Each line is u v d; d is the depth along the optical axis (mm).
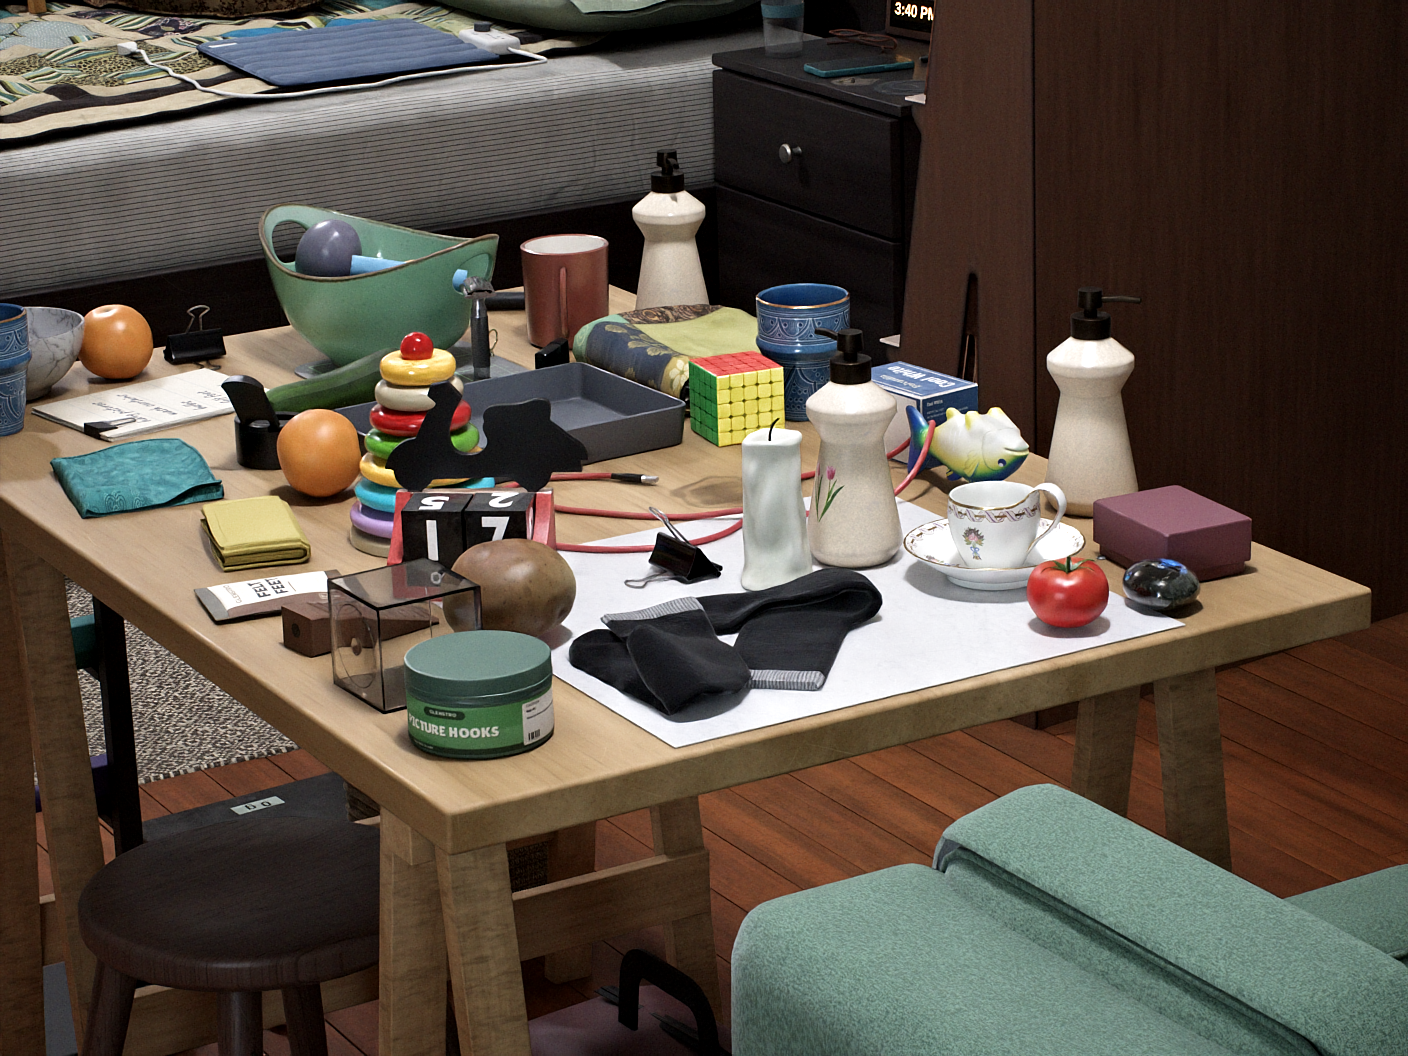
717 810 4200
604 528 2808
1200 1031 1880
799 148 5237
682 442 3028
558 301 3308
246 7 5926
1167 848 1999
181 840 2992
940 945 1998
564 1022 3226
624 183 5493
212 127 5160
